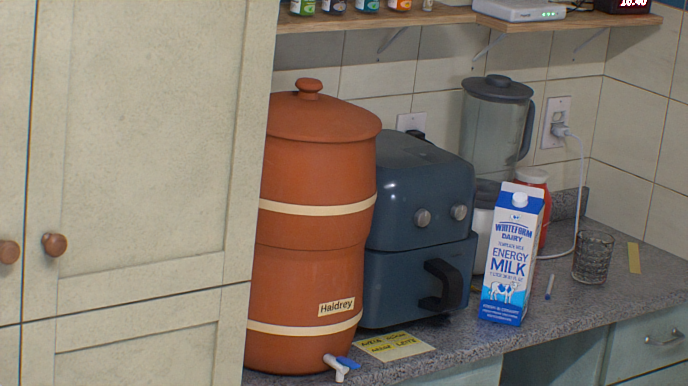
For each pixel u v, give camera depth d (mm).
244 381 2448
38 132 1955
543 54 3248
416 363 2602
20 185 1962
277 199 2365
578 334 3077
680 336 3151
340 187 2380
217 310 2260
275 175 2361
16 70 1903
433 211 2654
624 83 3362
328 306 2436
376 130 2412
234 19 2120
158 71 2062
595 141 3448
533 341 2799
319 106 2408
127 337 2161
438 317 2807
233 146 2186
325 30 2627
